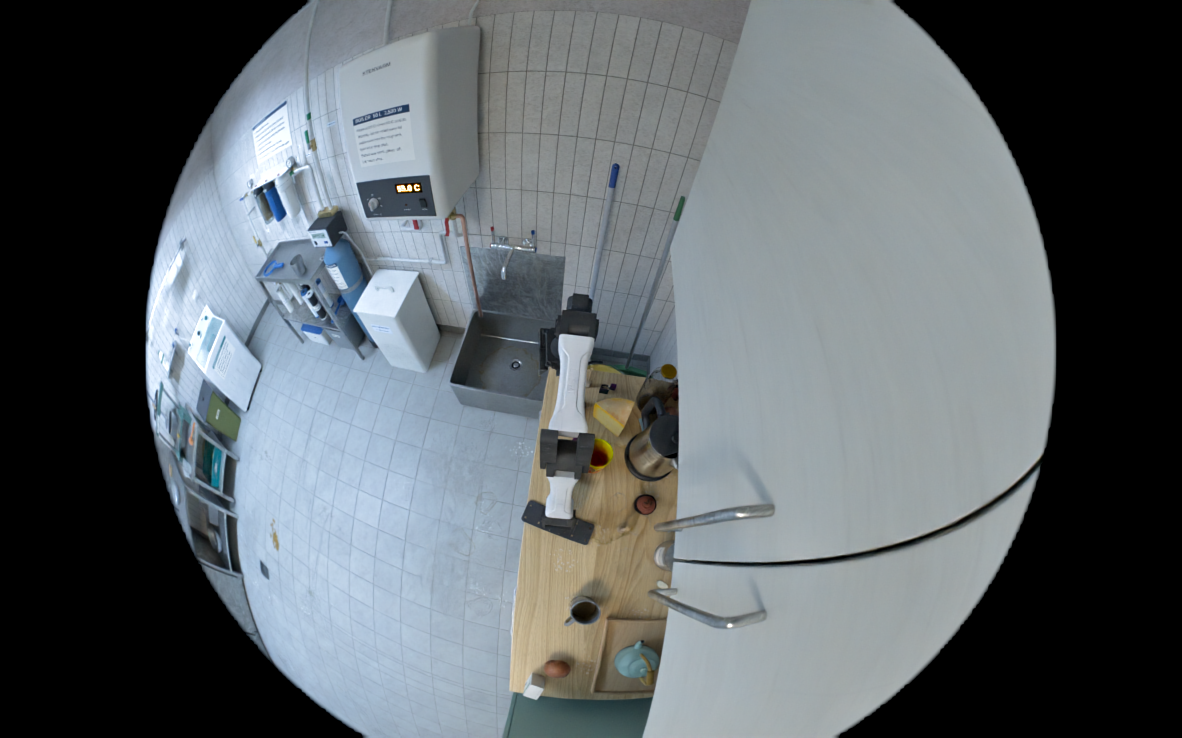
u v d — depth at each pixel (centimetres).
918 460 7.7
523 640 61.0
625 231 136.8
